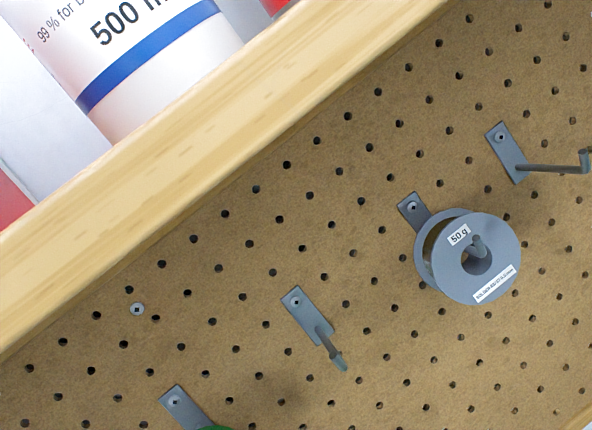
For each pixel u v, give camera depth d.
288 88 0.120
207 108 0.117
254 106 0.119
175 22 0.214
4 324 0.116
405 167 0.383
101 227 0.117
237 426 0.389
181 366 0.375
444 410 0.420
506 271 0.345
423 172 0.386
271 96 0.119
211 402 0.383
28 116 0.346
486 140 0.391
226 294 0.373
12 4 0.212
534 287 0.418
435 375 0.414
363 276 0.390
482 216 0.339
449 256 0.339
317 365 0.394
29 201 0.276
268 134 0.120
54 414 0.363
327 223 0.378
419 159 0.384
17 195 0.266
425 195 0.389
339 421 0.404
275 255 0.375
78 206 0.115
